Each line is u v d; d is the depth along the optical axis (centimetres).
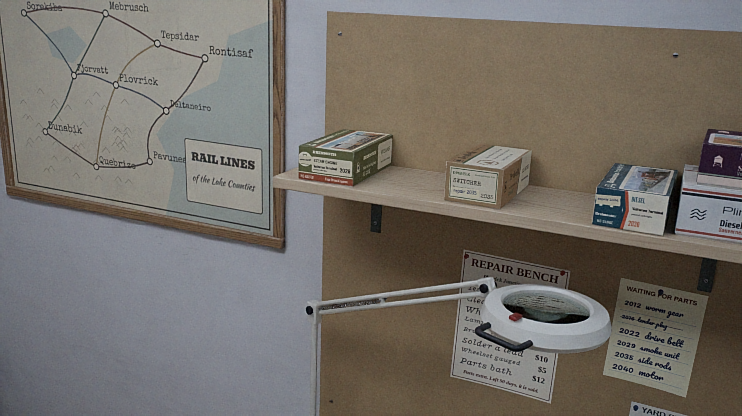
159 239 174.2
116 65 165.6
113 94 168.1
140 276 179.8
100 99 170.2
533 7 125.2
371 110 139.5
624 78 119.3
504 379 141.9
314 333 148.9
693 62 114.5
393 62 135.2
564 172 127.1
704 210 102.9
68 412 204.4
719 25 114.3
